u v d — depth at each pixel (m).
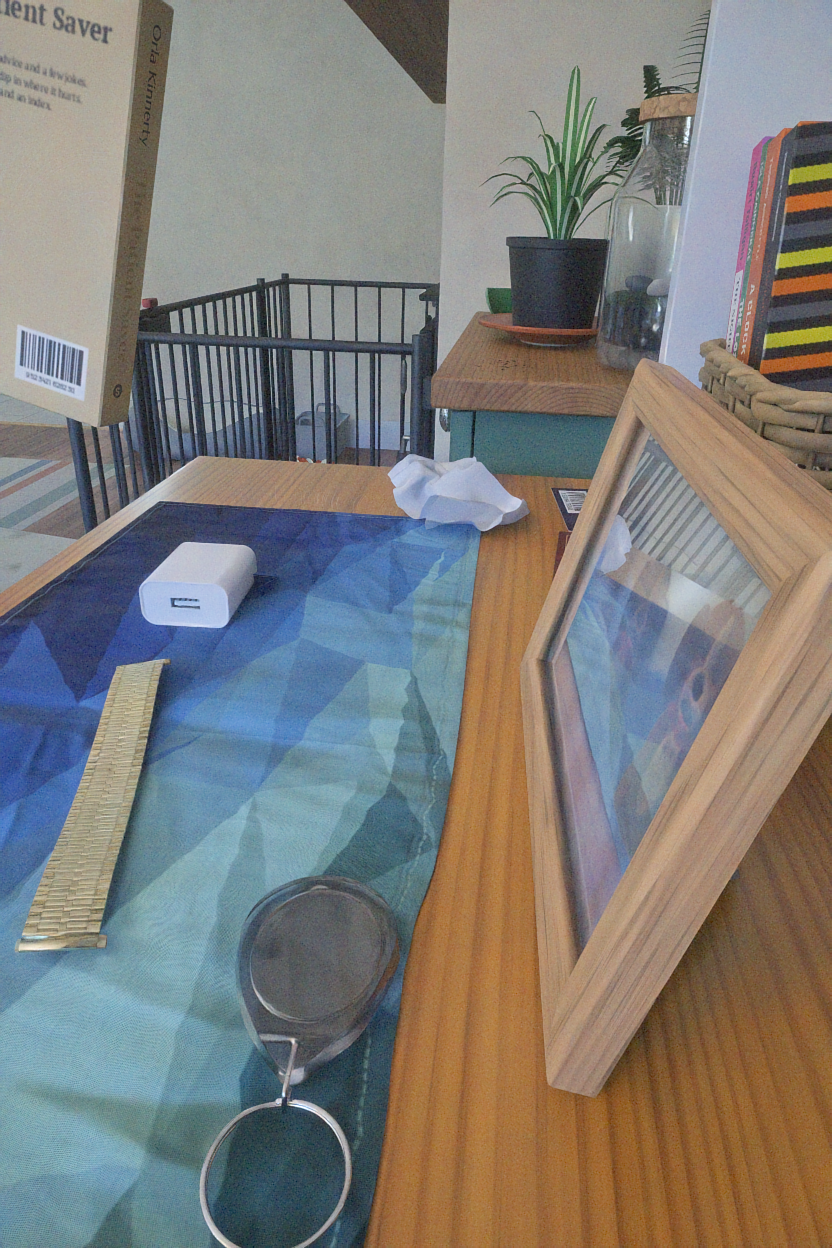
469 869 0.229
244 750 0.276
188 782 0.259
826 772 0.275
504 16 0.957
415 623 0.366
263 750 0.276
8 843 0.232
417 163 3.102
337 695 0.309
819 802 0.260
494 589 0.404
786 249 0.394
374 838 0.238
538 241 0.739
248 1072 0.172
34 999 0.187
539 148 1.011
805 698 0.125
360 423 3.552
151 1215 0.147
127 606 0.374
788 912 0.218
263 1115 0.164
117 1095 0.167
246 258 3.327
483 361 0.695
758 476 0.150
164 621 0.358
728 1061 0.179
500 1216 0.150
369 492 0.541
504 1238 0.146
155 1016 0.184
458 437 0.658
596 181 0.774
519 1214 0.150
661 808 0.150
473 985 0.195
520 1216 0.150
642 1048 0.181
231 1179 0.153
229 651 0.338
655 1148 0.161
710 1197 0.153
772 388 0.346
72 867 0.216
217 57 3.032
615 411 0.618
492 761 0.275
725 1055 0.180
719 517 0.164
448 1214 0.150
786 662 0.123
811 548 0.122
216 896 0.217
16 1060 0.173
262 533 0.464
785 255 0.395
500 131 1.008
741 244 0.467
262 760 0.271
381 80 2.999
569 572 0.290
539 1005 0.190
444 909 0.216
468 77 0.987
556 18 0.952
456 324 1.113
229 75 3.053
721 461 0.168
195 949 0.201
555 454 0.653
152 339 1.201
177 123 3.144
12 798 0.250
